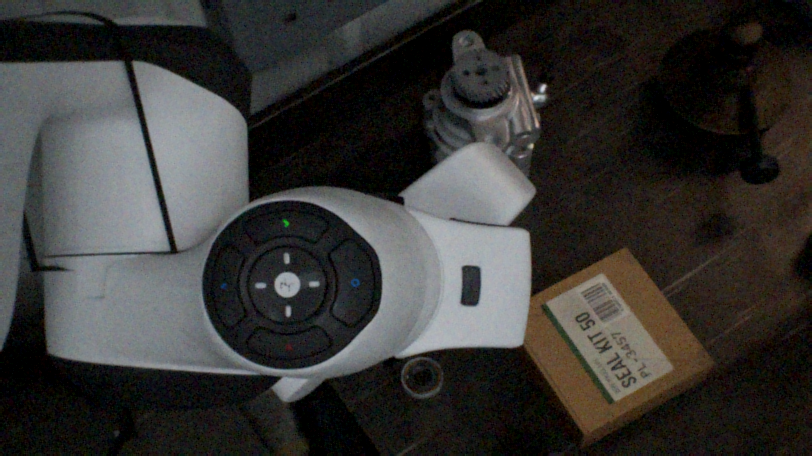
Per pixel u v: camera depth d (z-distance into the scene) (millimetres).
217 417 901
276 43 851
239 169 546
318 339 466
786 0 1019
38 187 913
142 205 512
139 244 512
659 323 845
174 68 510
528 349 839
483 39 1015
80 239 516
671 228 921
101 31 464
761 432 835
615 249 914
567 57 1008
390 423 851
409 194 664
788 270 898
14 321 1028
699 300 889
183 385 518
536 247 917
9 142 373
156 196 514
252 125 914
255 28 825
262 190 954
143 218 512
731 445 832
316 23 861
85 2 798
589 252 913
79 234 516
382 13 1007
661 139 962
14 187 369
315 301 466
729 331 875
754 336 872
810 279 894
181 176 518
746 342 870
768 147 954
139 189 512
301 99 925
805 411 842
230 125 540
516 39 1020
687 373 825
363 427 850
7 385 922
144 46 492
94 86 448
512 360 871
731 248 910
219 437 893
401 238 510
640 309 851
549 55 1010
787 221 919
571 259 911
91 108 459
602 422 810
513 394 858
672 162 951
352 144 973
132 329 502
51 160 529
